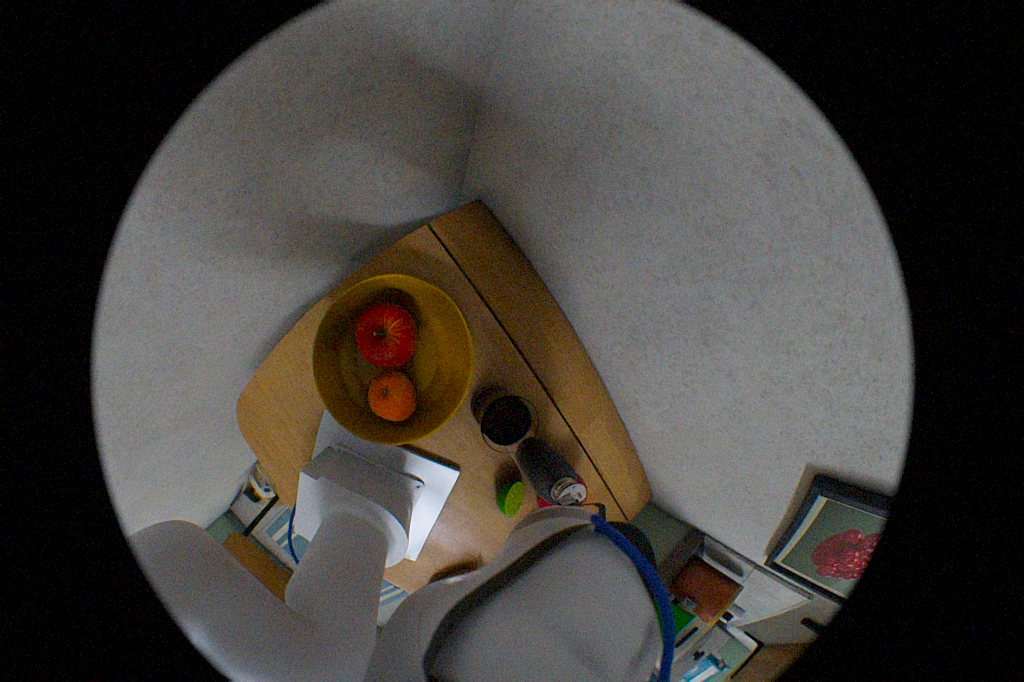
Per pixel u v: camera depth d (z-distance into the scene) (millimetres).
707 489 224
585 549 64
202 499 238
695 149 56
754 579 126
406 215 267
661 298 160
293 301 233
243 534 242
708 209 78
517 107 112
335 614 67
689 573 243
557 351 314
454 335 246
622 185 117
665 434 266
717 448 180
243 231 85
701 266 109
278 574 246
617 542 69
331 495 173
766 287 71
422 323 256
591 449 344
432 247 259
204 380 137
